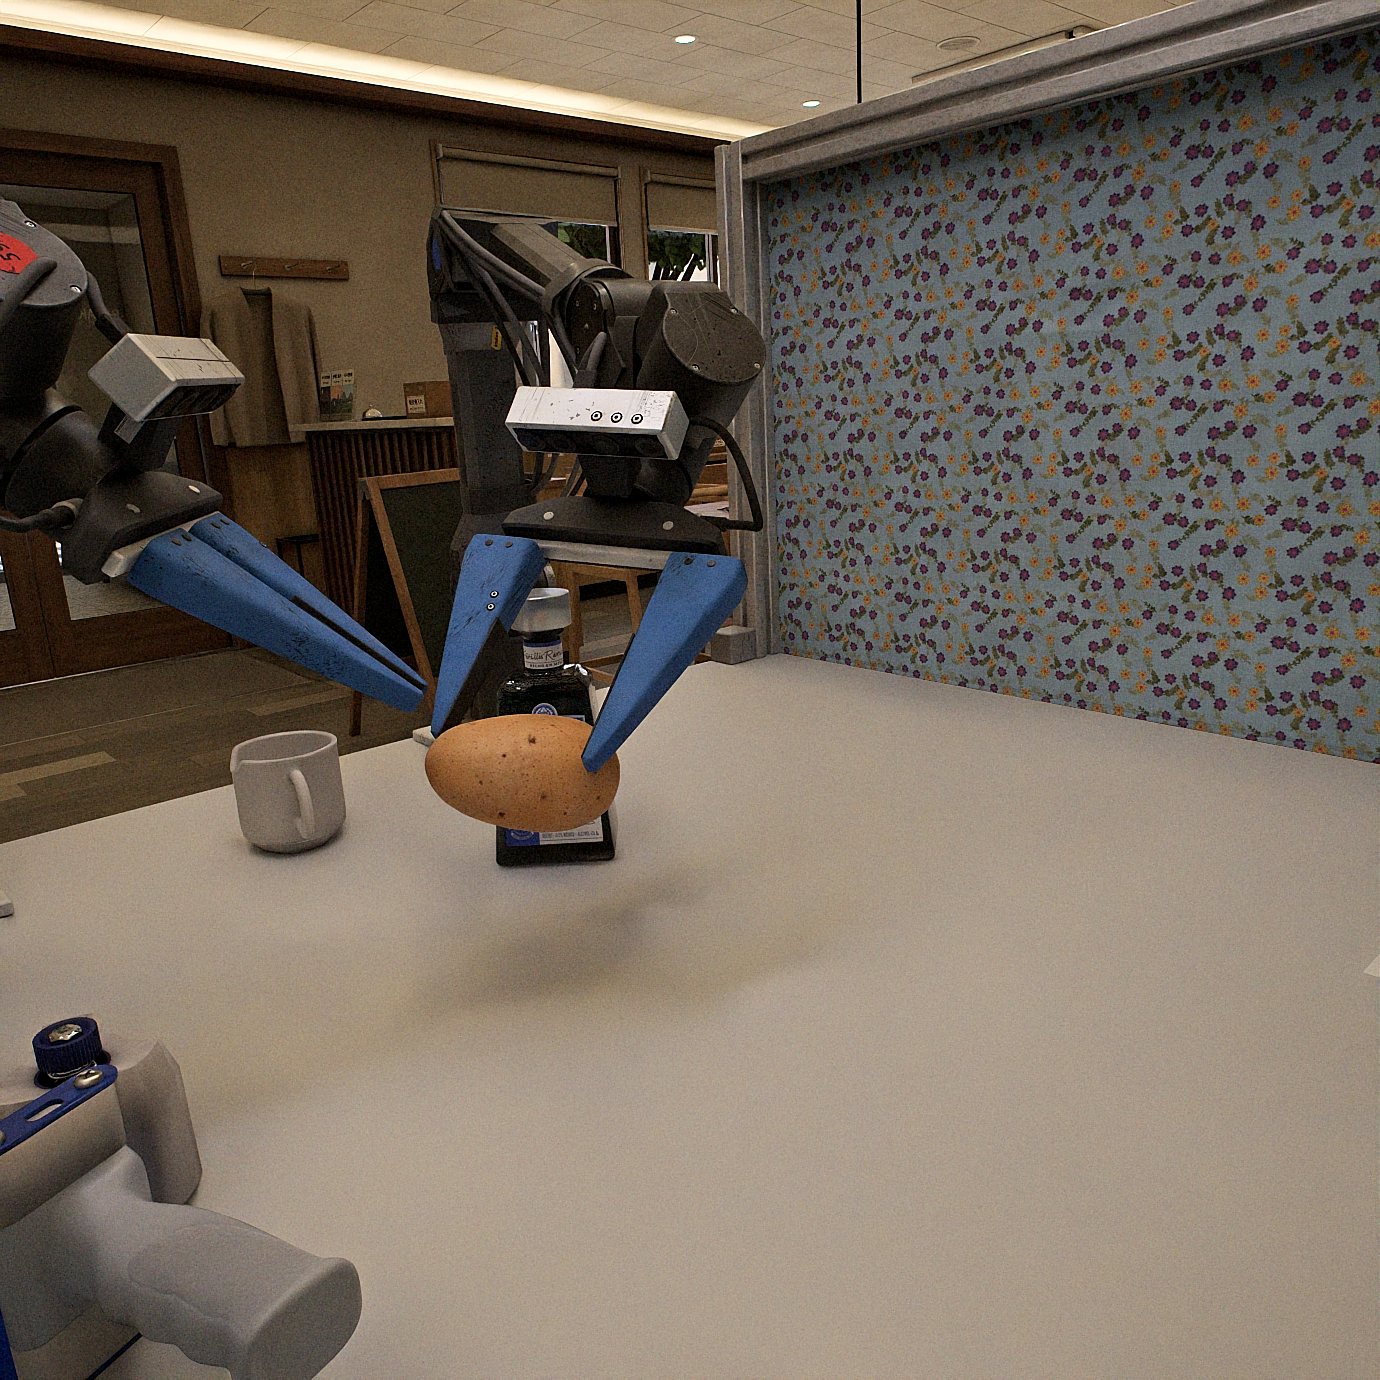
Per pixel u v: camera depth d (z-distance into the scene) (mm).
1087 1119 448
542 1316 365
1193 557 904
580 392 550
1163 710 951
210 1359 304
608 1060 505
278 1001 572
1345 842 697
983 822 758
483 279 785
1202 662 917
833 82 5676
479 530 933
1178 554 913
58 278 427
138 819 849
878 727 985
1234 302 841
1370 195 761
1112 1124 444
